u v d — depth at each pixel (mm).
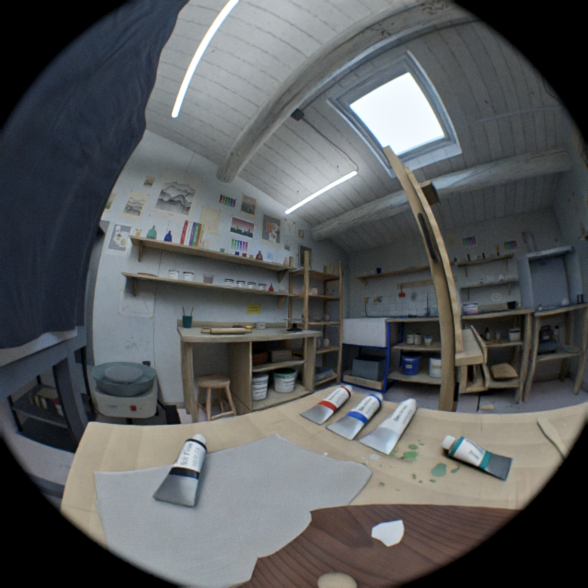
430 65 328
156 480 63
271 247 2061
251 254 1888
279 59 605
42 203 72
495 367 905
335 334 2582
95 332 865
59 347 163
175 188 1412
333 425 200
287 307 2097
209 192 1643
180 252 1409
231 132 1298
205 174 1620
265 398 1338
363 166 1425
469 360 253
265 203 2081
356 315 2768
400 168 512
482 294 1337
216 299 1598
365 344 1971
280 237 2159
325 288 2502
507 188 788
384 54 404
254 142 1232
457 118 593
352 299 2873
